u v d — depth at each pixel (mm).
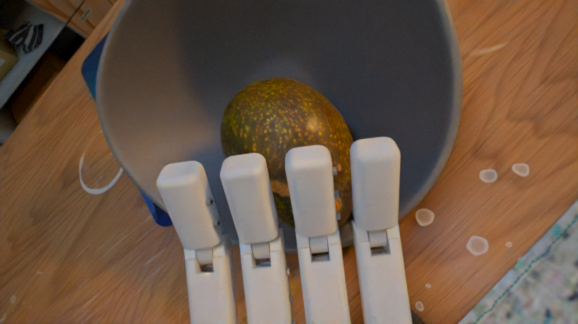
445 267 206
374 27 206
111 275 318
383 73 215
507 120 212
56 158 402
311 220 117
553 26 214
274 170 185
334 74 243
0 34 1498
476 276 198
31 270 369
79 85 421
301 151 111
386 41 204
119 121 248
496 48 225
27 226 392
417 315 195
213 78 265
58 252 358
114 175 352
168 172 112
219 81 266
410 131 203
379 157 104
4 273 387
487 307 191
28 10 1549
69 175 383
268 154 184
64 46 1971
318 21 230
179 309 277
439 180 220
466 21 238
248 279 125
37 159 418
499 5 232
